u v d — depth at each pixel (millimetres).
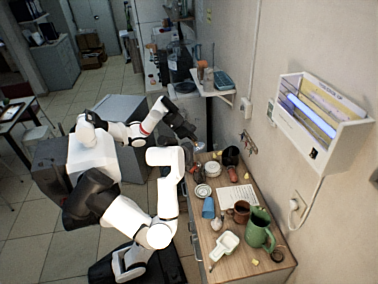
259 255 978
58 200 878
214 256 940
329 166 565
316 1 600
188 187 1306
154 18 3339
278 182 1024
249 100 1192
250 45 1078
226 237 1032
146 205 2256
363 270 586
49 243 1998
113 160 862
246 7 1045
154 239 699
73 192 714
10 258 1905
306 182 801
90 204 706
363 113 503
